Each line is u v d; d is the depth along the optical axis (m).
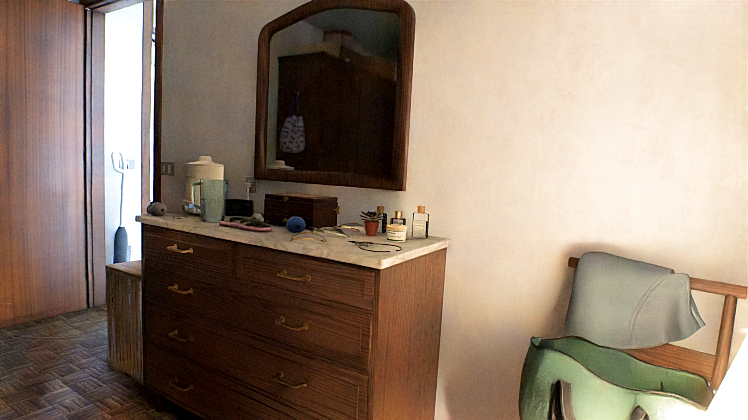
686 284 1.073
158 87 2.460
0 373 2.085
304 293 1.333
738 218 1.152
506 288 1.501
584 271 1.233
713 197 1.179
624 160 1.290
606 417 0.928
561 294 1.407
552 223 1.410
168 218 1.726
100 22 2.946
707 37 1.163
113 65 3.185
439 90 1.587
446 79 1.570
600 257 1.221
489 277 1.531
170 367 1.726
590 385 0.954
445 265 1.592
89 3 2.853
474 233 1.550
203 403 1.627
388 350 1.268
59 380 2.068
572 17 1.340
